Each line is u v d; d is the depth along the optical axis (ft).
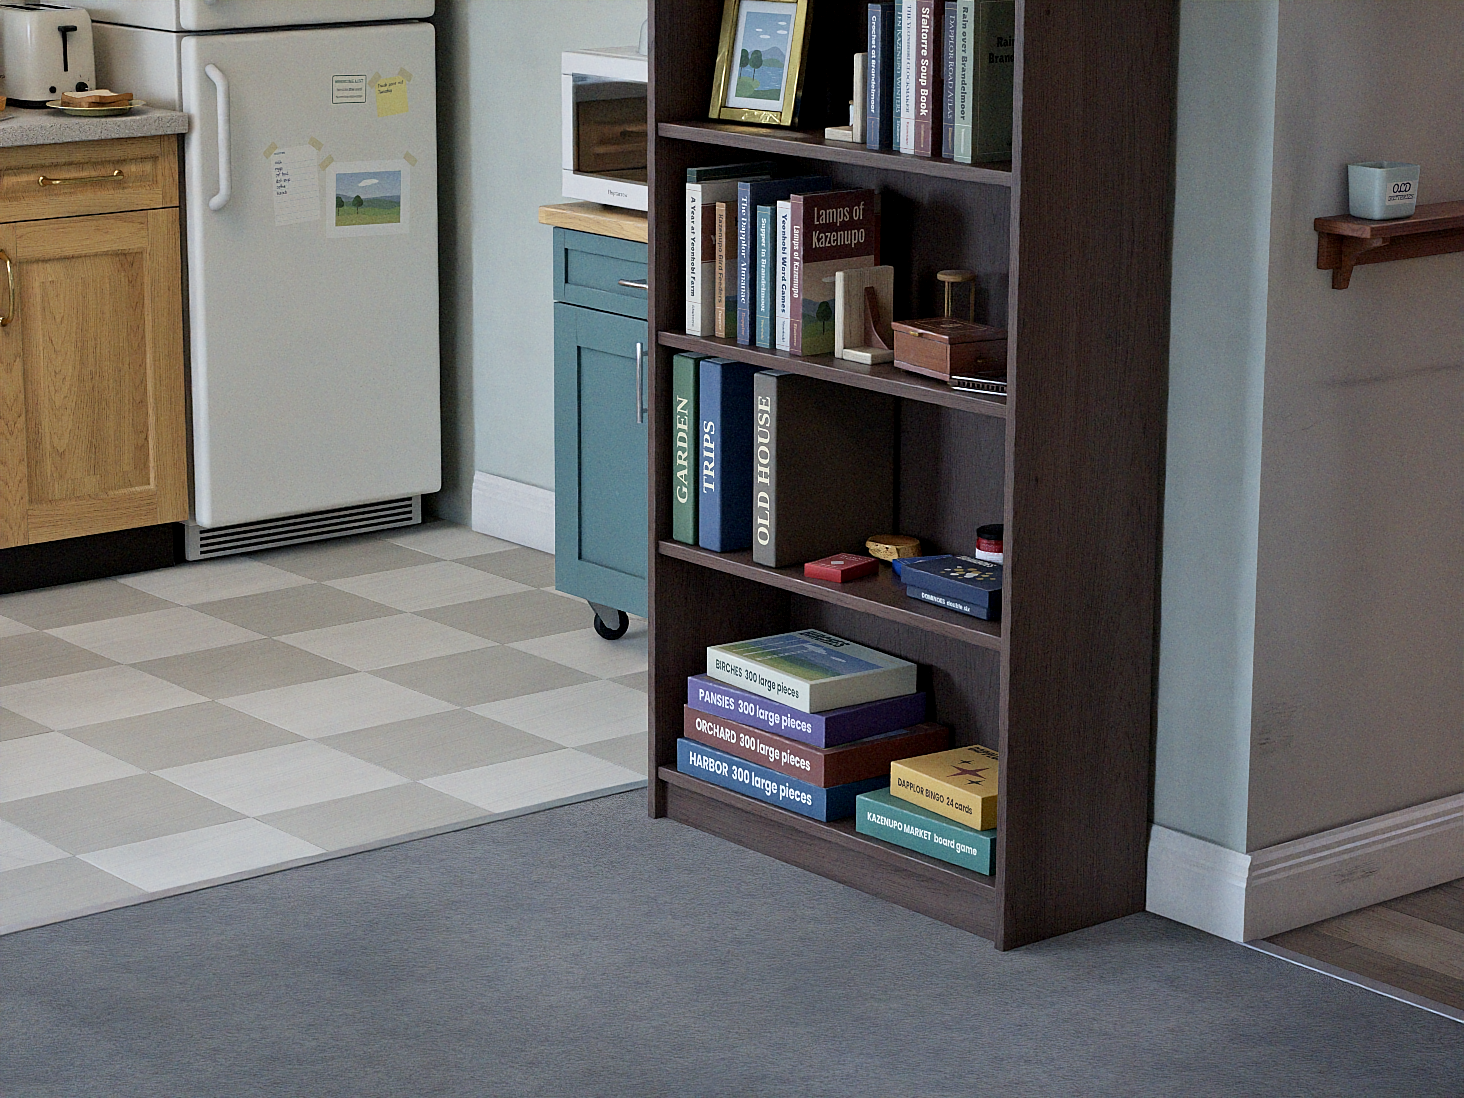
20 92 22.492
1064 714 15.948
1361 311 15.897
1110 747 16.181
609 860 17.237
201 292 22.583
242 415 22.930
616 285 20.414
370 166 23.214
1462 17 15.979
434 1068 14.566
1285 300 15.560
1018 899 15.972
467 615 21.951
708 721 17.547
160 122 22.176
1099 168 15.474
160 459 22.736
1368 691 16.405
